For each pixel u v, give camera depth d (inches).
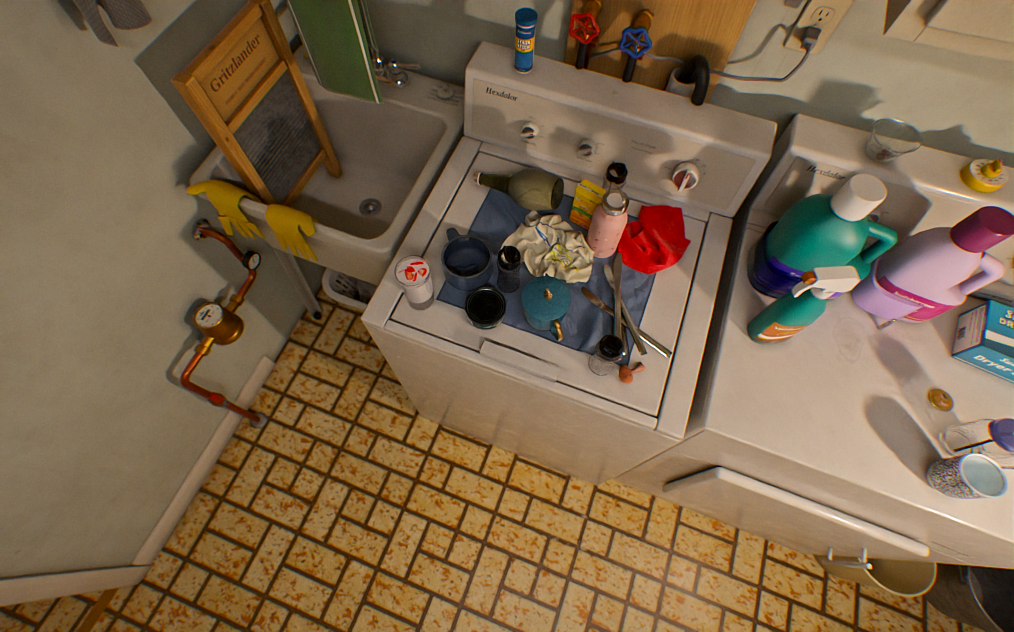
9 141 35.38
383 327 40.45
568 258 42.50
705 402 38.81
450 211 45.10
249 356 70.19
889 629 62.98
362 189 64.80
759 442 36.72
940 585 61.16
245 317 66.41
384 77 54.47
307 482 69.26
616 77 47.05
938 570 61.74
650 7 40.33
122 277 46.98
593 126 43.24
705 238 44.29
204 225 53.67
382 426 72.73
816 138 40.60
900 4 25.73
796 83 42.09
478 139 48.70
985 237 32.38
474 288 40.79
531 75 43.16
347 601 63.25
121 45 40.09
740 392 38.32
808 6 36.69
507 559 65.58
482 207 45.30
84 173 40.64
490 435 65.03
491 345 38.81
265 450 71.00
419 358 44.42
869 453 36.50
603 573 65.04
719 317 43.12
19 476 44.41
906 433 37.17
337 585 63.99
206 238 54.86
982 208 32.69
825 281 31.40
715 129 40.84
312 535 66.43
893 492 35.38
